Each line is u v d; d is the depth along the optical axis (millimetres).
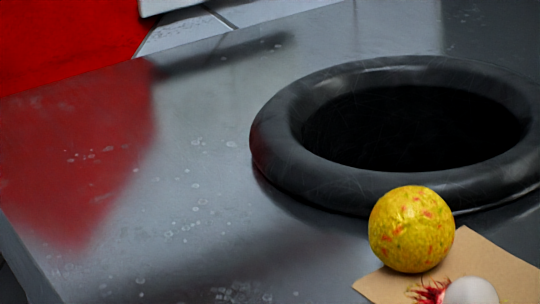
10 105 811
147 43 897
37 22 834
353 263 563
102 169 693
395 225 527
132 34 886
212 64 852
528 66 796
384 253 534
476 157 766
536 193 614
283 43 883
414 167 799
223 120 749
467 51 834
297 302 534
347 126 767
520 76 723
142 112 774
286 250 581
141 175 680
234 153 698
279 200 634
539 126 648
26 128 767
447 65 756
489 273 539
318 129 743
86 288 561
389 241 529
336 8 957
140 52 897
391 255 532
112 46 880
